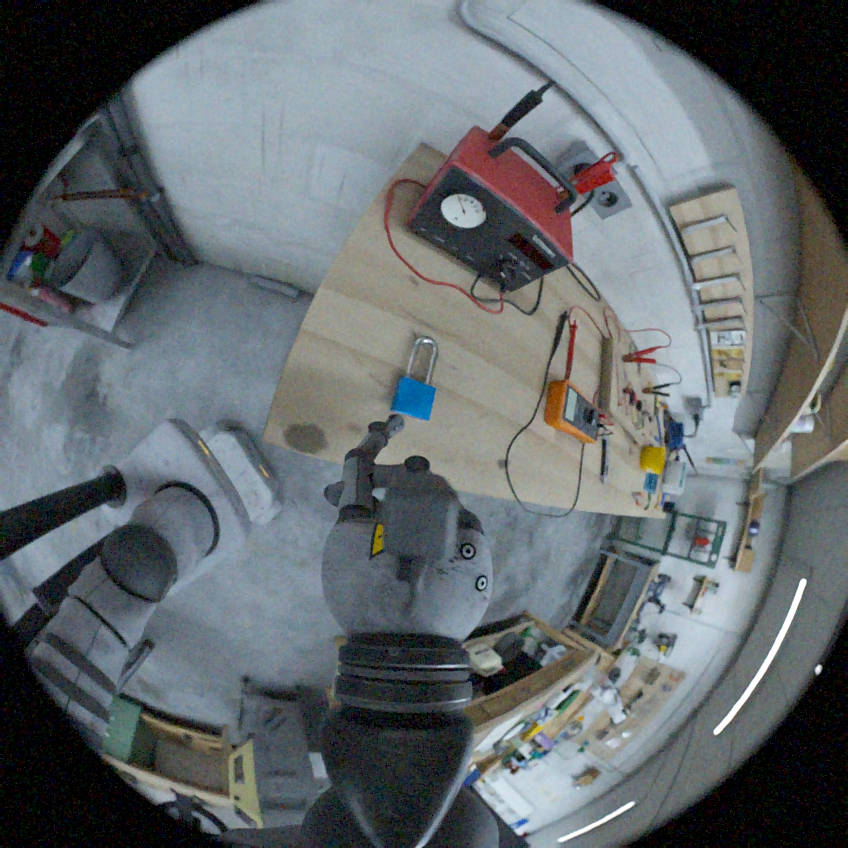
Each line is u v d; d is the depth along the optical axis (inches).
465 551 4.08
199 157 8.41
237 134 7.65
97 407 20.04
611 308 22.43
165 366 27.90
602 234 14.38
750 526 40.78
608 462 20.77
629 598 73.83
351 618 3.29
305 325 9.24
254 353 35.94
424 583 3.47
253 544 36.52
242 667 32.07
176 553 8.56
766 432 17.52
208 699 24.75
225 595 32.95
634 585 74.68
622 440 23.57
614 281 18.87
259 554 36.96
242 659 32.49
